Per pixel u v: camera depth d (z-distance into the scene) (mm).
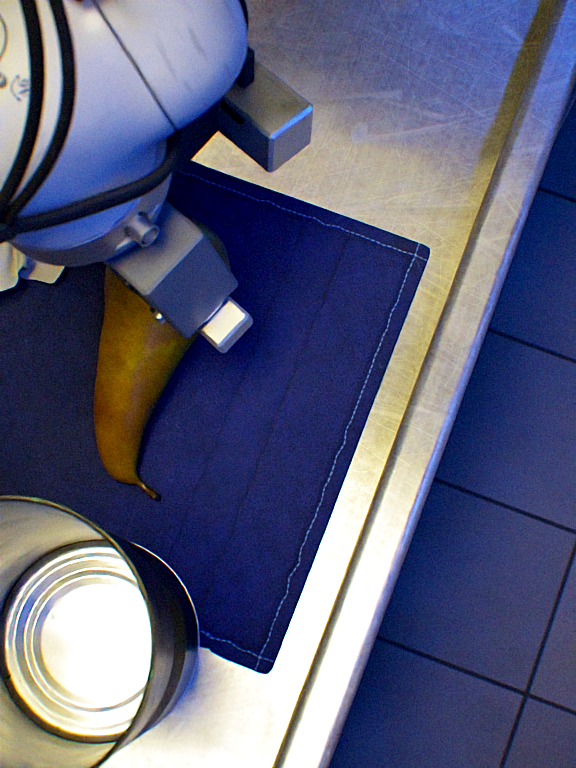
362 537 598
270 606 616
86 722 603
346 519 628
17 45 397
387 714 1459
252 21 688
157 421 636
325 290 652
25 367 642
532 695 1465
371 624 588
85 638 611
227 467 631
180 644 517
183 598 577
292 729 578
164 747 603
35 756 525
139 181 446
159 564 565
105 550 618
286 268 654
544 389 1546
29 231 434
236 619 615
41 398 638
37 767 495
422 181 668
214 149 671
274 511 627
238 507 627
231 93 510
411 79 681
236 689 609
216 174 666
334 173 669
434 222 663
